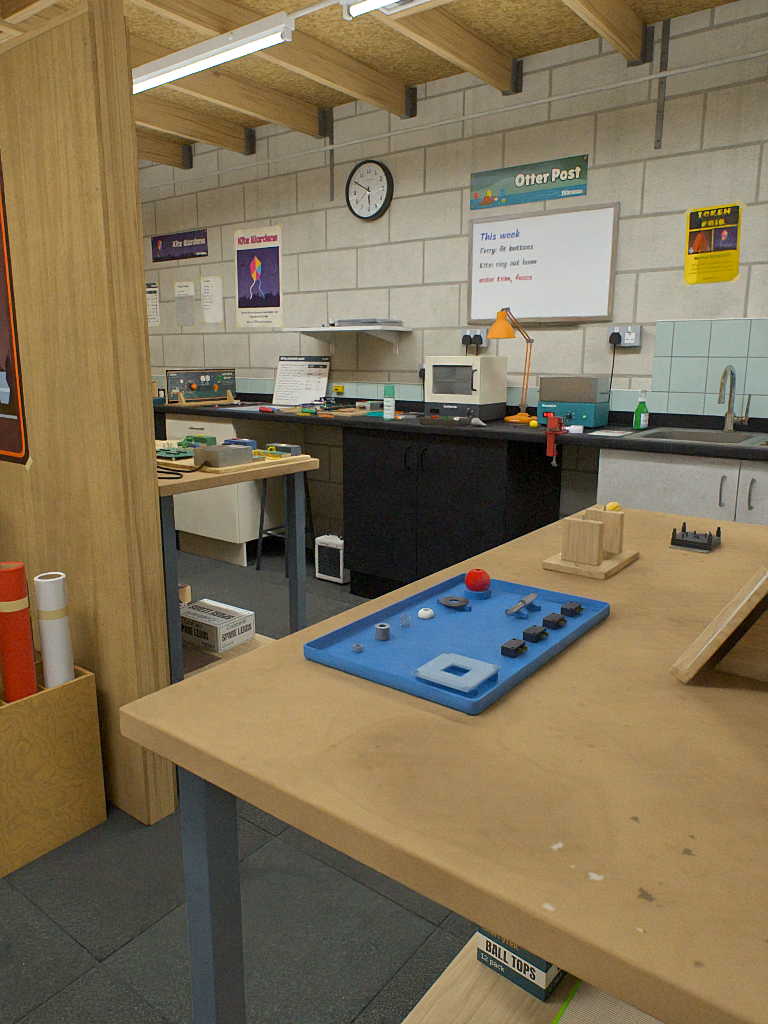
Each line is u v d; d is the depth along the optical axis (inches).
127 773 76.67
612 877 18.36
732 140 113.68
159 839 74.16
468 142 140.44
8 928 62.69
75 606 77.64
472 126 139.37
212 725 25.81
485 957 45.03
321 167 162.72
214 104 156.52
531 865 18.78
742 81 111.66
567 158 129.32
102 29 61.75
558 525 55.77
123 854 71.94
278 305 177.08
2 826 68.15
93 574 74.40
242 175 177.48
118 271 65.65
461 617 36.04
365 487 140.01
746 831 20.13
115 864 70.53
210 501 168.83
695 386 122.42
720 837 19.88
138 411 69.05
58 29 63.44
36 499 79.02
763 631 29.00
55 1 100.14
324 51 125.61
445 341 150.60
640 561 46.17
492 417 135.57
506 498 122.79
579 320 132.17
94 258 65.63
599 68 123.85
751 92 111.14
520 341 140.51
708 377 120.97
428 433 128.39
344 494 143.54
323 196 163.59
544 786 22.21
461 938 61.69
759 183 112.46
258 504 169.27
